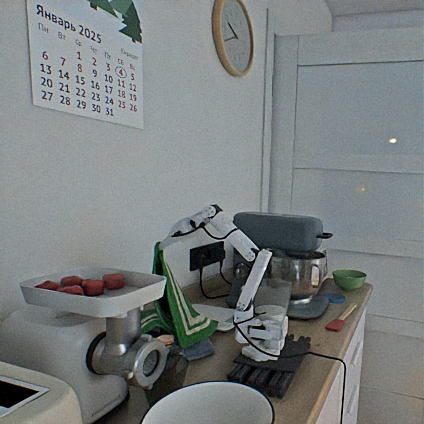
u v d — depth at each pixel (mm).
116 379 636
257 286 848
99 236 884
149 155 1021
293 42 1725
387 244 1728
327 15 2618
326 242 1815
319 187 1802
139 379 554
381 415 1854
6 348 567
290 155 1805
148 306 1052
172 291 842
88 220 849
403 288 1749
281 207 1856
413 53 1583
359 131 1709
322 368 857
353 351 1365
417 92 1613
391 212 1717
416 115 1627
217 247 1415
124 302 529
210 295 1351
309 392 755
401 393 1823
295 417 671
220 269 1432
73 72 774
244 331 847
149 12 970
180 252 1203
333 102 1726
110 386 623
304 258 1332
